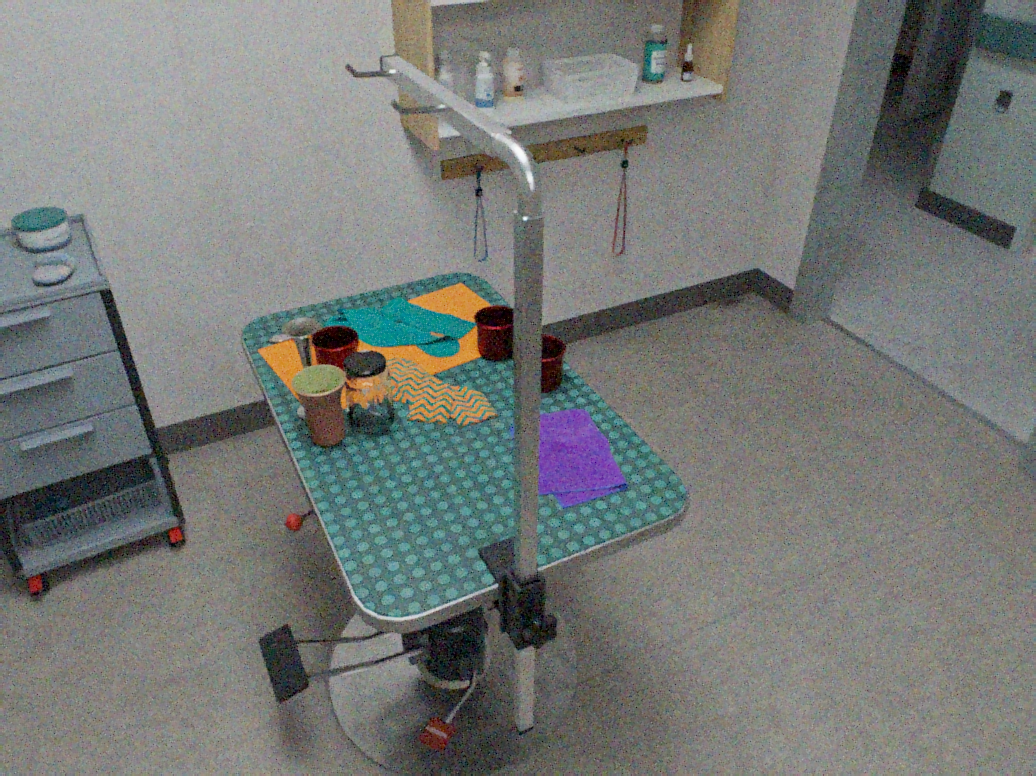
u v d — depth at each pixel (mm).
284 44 2155
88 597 2165
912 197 4314
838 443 2681
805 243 3146
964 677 1970
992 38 3608
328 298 2605
